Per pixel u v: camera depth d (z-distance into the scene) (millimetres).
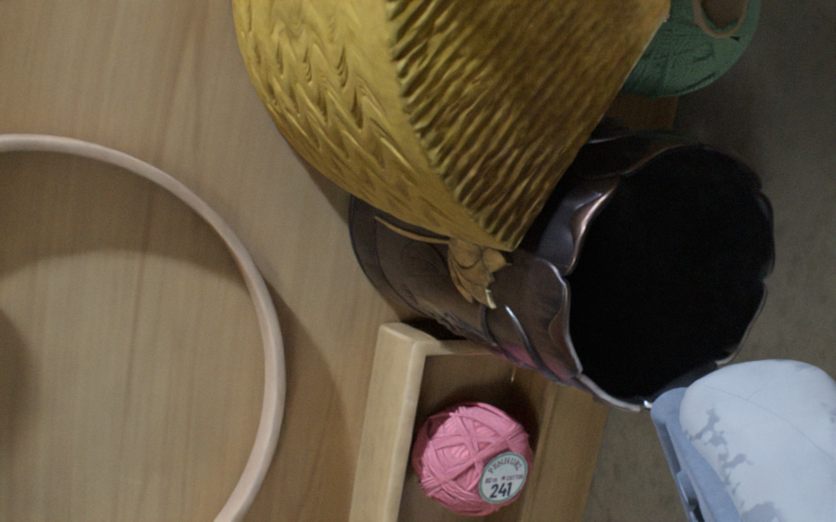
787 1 402
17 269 287
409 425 367
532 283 281
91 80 285
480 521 432
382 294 374
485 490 373
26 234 286
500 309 298
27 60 271
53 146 276
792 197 402
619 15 269
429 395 396
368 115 256
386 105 247
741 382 74
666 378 323
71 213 294
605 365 335
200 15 301
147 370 324
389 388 371
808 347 395
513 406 419
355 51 246
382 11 232
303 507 379
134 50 291
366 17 237
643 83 356
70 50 278
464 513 385
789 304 402
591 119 275
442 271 315
